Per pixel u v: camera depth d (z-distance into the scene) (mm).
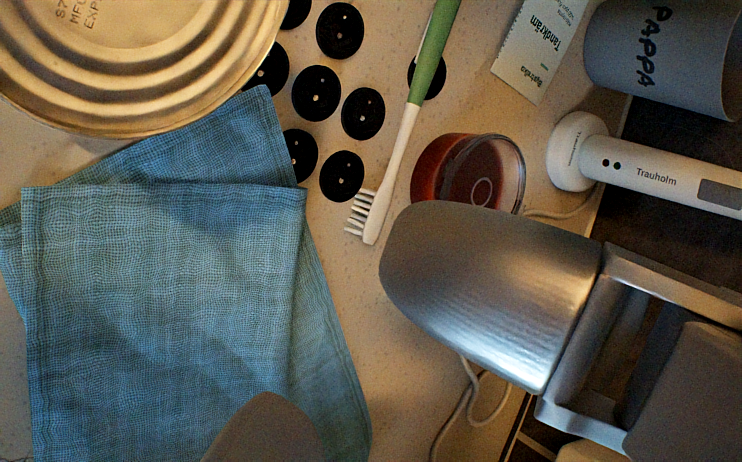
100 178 221
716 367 67
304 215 273
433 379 387
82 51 114
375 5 275
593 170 377
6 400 222
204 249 255
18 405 225
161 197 236
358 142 293
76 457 238
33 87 111
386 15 280
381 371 353
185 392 269
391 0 280
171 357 260
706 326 73
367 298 328
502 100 348
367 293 327
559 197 415
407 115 291
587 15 376
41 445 228
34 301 211
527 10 328
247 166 256
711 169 322
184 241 248
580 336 82
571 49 376
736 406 63
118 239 230
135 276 239
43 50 110
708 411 66
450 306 88
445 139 316
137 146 225
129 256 235
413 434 393
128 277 237
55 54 112
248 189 257
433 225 91
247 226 263
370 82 286
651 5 350
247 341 281
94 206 220
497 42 332
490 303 85
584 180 399
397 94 299
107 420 245
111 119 122
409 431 389
